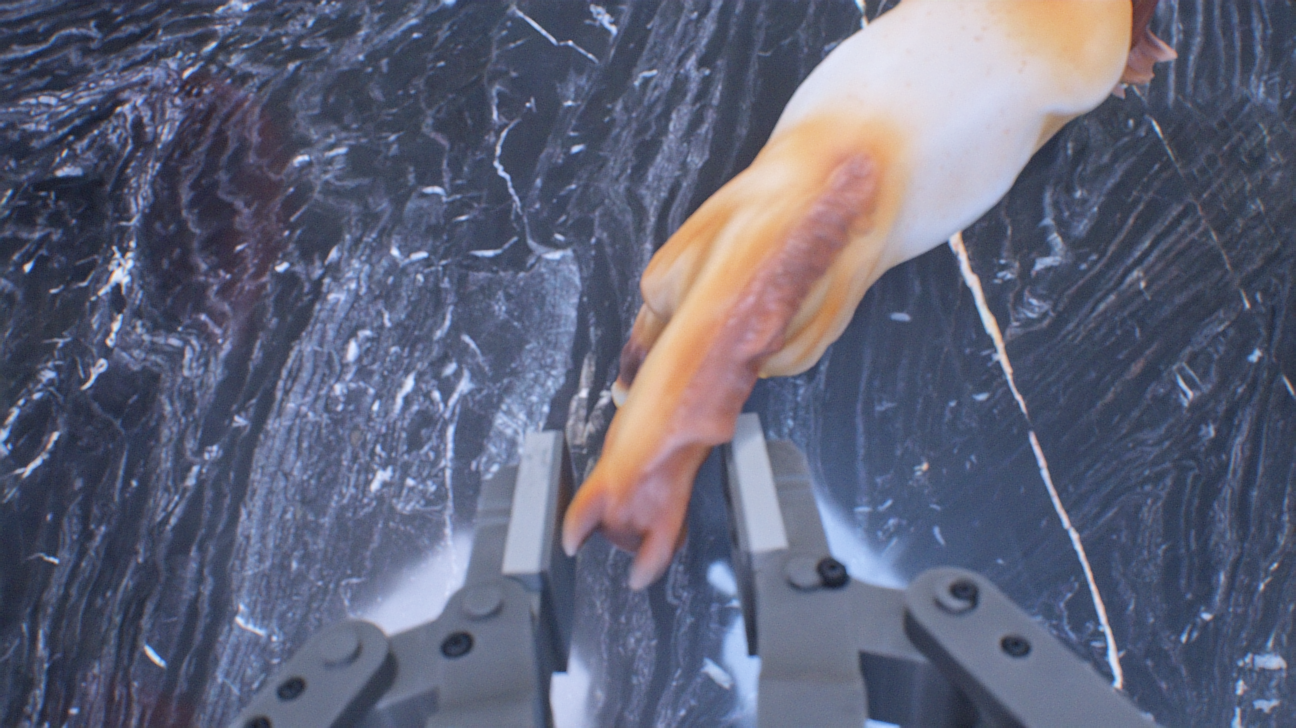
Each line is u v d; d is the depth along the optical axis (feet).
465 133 1.011
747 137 1.013
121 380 0.963
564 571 0.467
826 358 0.973
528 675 0.359
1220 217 1.003
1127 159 1.013
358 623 0.392
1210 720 0.914
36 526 0.937
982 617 0.365
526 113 1.015
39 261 0.984
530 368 0.969
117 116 1.012
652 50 1.029
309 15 1.033
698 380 0.461
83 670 0.913
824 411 0.964
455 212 0.996
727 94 1.021
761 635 0.367
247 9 1.035
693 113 1.017
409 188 1.000
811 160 0.580
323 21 1.032
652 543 0.462
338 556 0.936
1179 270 0.993
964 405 0.966
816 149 0.588
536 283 0.984
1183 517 0.949
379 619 0.926
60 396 0.960
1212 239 0.999
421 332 0.974
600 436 0.958
